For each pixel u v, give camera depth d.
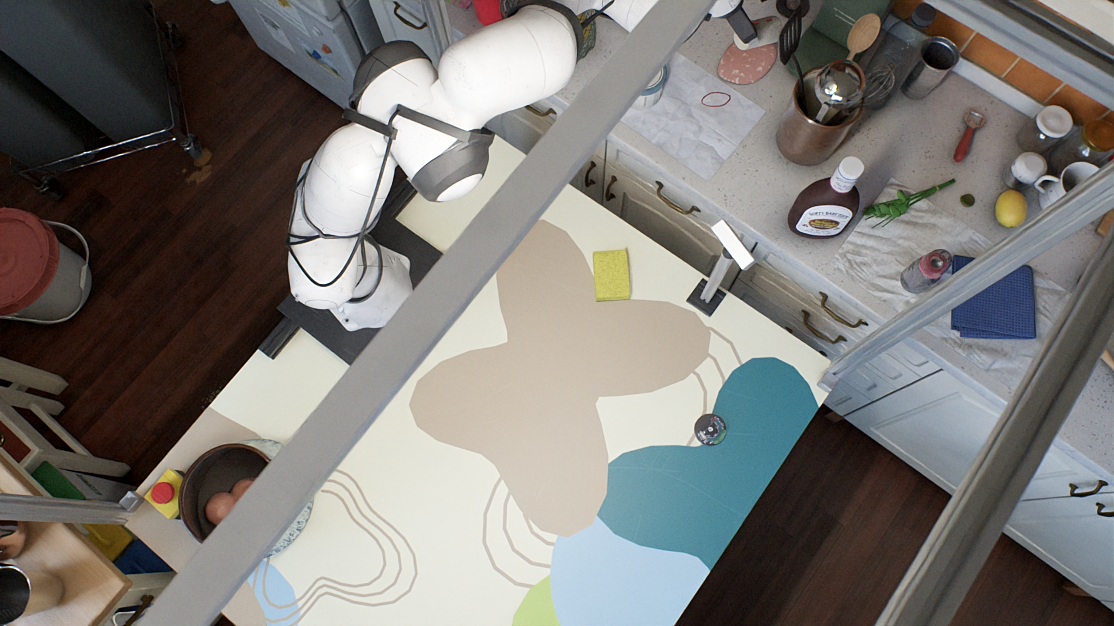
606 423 1.526
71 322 2.439
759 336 1.569
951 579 0.522
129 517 1.493
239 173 2.574
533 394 1.545
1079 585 2.007
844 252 1.543
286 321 1.566
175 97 2.506
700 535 1.463
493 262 0.570
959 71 1.647
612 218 1.648
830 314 1.616
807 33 1.662
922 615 0.517
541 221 1.649
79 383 2.383
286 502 0.525
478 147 0.985
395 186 2.549
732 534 1.462
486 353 1.571
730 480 1.491
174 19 2.753
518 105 0.992
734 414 1.526
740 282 1.865
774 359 1.556
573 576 1.447
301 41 2.252
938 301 1.062
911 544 2.201
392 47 0.977
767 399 1.533
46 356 2.409
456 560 1.459
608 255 1.592
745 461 1.500
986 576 2.172
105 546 1.839
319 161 1.009
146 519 1.491
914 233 1.551
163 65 2.445
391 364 0.550
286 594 1.448
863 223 1.559
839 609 2.157
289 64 2.562
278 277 2.468
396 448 1.521
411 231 1.610
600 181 1.924
